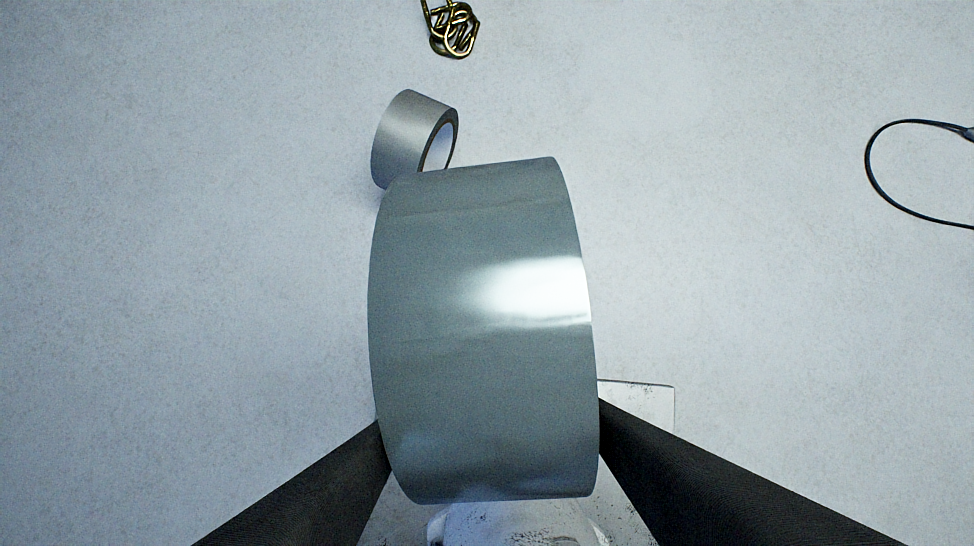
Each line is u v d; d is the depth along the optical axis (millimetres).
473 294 76
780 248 434
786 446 404
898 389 415
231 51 450
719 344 417
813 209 441
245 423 393
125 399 393
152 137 432
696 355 414
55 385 393
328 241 421
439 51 450
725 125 453
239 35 453
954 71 471
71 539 374
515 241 79
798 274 430
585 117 450
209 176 428
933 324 426
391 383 76
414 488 87
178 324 405
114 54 445
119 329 402
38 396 391
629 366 411
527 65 457
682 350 415
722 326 419
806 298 426
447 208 87
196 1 457
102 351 399
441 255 80
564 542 277
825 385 414
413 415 77
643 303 421
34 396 391
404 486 86
